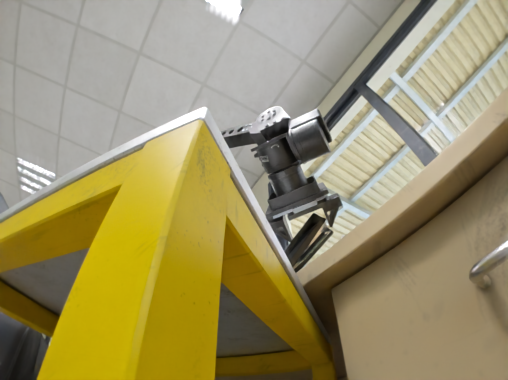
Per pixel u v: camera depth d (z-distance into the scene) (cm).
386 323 20.4
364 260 25.4
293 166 39.6
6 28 150.0
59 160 248.1
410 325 18.3
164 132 12.8
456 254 17.3
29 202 16.0
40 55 171.3
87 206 11.5
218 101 214.2
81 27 161.6
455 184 18.4
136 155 12.6
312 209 39.3
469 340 13.6
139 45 177.5
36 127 218.4
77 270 22.3
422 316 17.7
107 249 7.2
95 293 6.0
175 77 197.9
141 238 7.0
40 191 16.5
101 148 241.0
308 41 180.1
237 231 12.9
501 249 11.7
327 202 38.7
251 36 177.8
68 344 5.0
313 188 39.0
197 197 9.3
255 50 185.3
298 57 188.8
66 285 24.8
